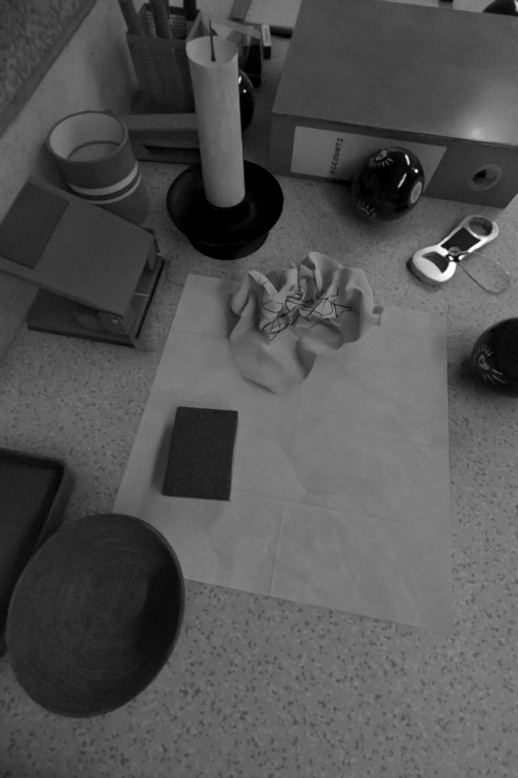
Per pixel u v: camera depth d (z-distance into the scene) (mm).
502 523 320
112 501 320
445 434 349
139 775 251
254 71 542
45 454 334
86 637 269
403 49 468
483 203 466
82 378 364
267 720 264
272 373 360
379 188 392
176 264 422
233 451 316
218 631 284
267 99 546
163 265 415
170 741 258
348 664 278
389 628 287
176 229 443
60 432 343
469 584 301
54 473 323
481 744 261
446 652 282
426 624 288
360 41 473
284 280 357
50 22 338
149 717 263
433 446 344
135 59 455
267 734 261
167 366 371
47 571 268
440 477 333
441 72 450
